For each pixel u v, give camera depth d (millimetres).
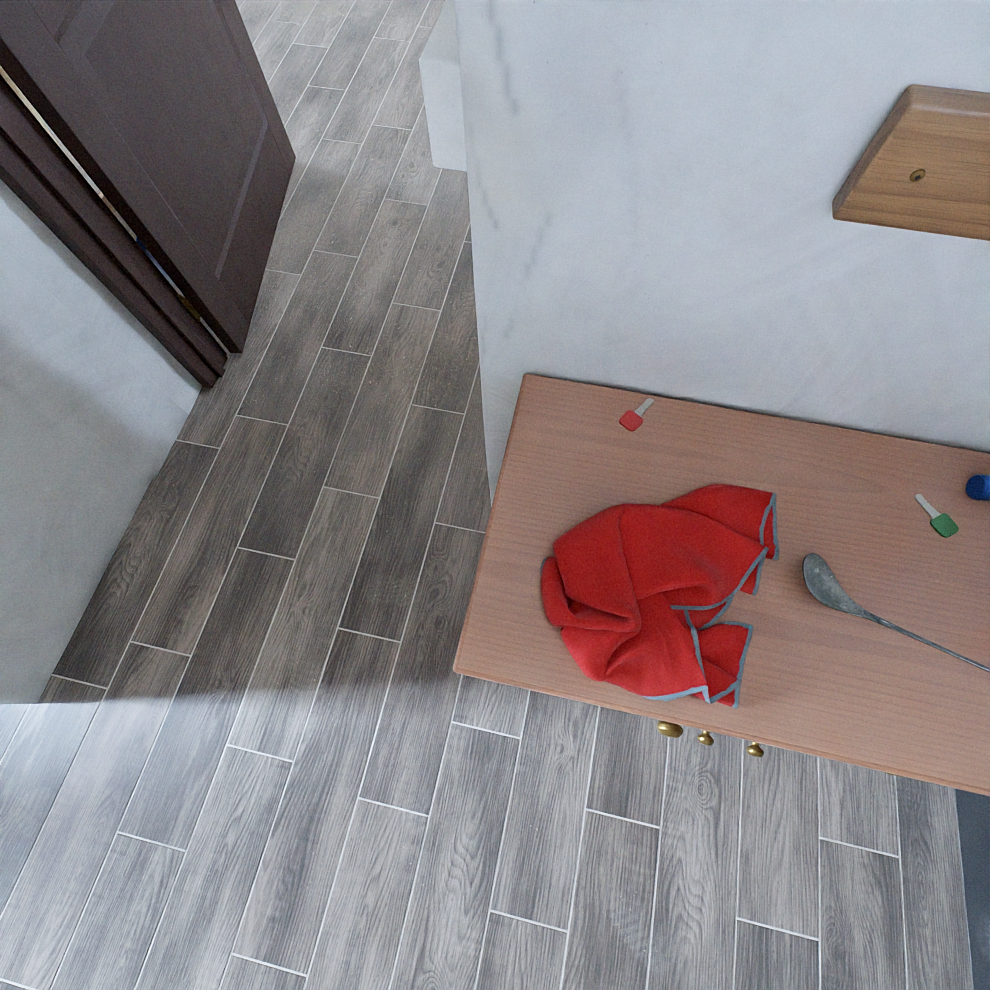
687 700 471
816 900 1104
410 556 1402
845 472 553
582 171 377
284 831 1167
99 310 1225
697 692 460
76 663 1311
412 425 1554
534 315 526
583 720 1243
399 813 1177
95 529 1344
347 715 1256
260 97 1711
